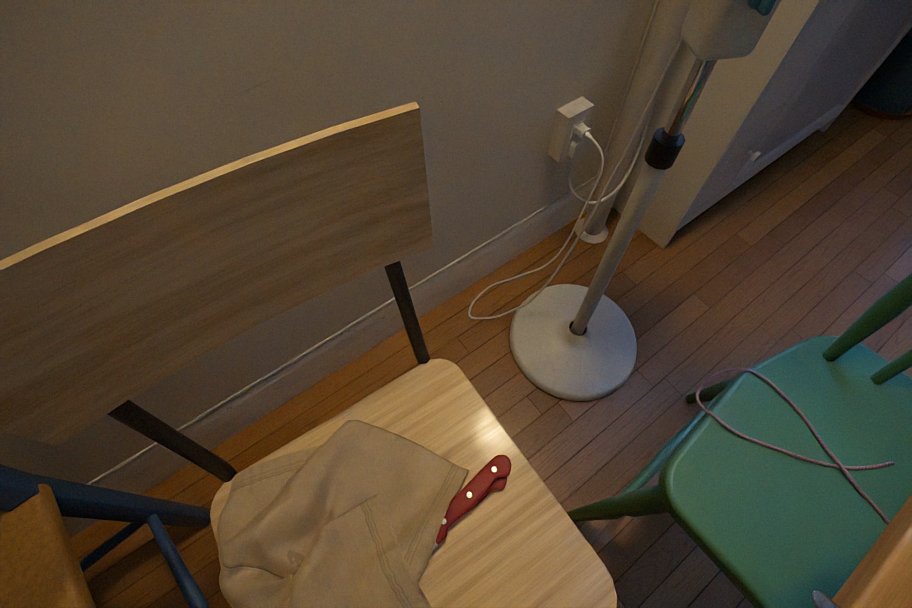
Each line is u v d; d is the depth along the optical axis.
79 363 0.326
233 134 0.530
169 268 0.317
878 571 0.237
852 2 0.792
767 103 0.906
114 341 0.333
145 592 0.858
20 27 0.358
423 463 0.545
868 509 0.510
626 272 1.235
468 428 0.569
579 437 1.003
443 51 0.629
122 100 0.437
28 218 0.459
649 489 0.650
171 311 0.347
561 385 1.042
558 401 1.049
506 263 1.257
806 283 1.207
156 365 0.377
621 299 1.190
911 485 0.523
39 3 0.355
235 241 0.333
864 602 0.228
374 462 0.545
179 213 0.291
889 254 1.253
